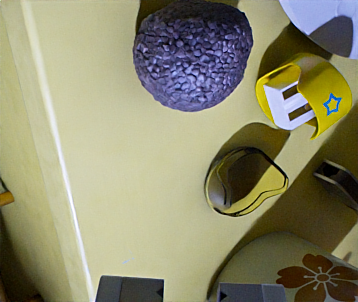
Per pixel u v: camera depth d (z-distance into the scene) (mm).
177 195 437
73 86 358
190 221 455
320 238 546
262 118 444
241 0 388
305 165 491
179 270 472
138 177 412
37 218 497
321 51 444
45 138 377
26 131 434
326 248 557
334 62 456
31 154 446
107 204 409
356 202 505
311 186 507
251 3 393
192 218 454
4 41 396
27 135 436
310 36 407
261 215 491
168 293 478
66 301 534
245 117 436
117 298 157
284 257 478
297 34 425
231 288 161
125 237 430
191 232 460
